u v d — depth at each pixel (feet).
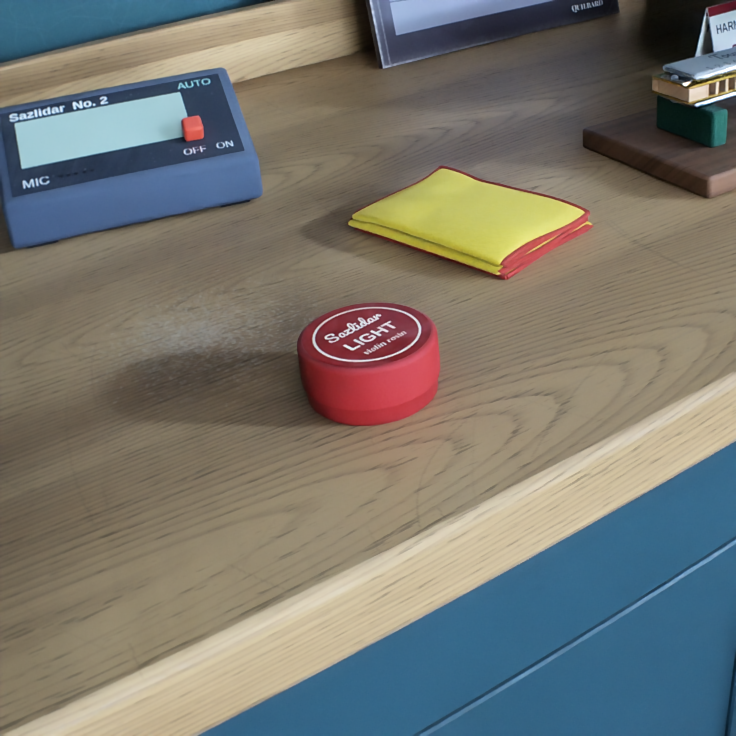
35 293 1.585
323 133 2.150
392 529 1.085
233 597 1.003
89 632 0.964
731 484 1.459
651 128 1.976
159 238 1.740
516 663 1.305
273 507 1.122
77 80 2.260
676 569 1.452
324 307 1.506
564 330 1.421
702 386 1.289
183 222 1.792
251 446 1.220
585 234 1.678
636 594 1.413
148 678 0.918
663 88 1.870
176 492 1.149
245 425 1.258
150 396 1.321
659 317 1.440
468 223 1.631
